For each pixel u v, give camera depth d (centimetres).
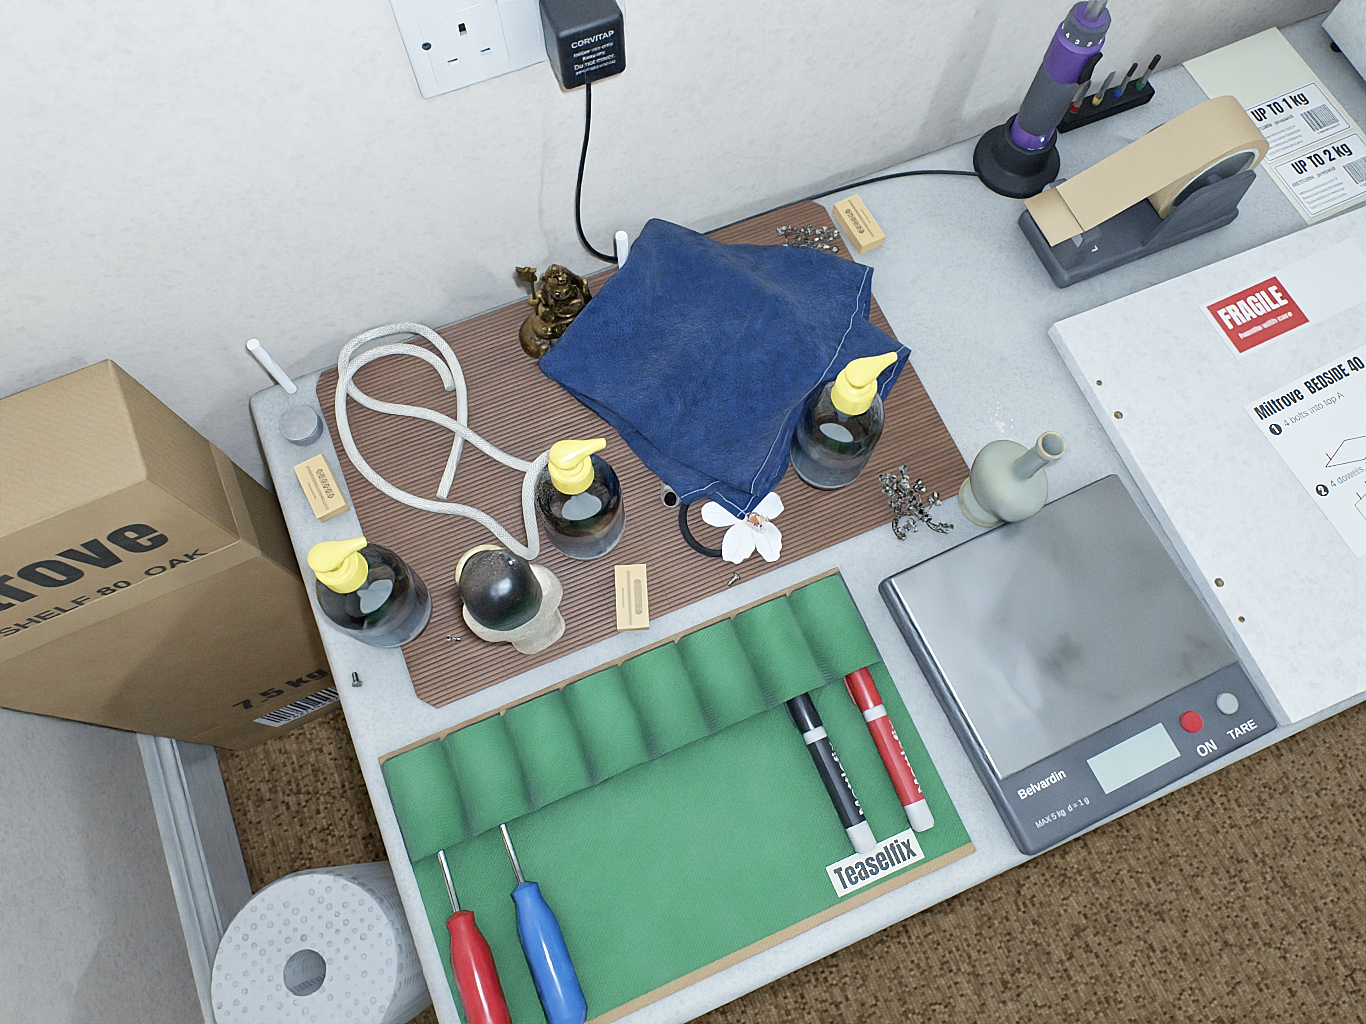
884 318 83.4
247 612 95.8
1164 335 81.7
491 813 68.0
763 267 81.7
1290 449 78.4
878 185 88.2
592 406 78.5
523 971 66.6
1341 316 82.5
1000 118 94.9
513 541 75.1
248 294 74.1
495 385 81.0
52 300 66.6
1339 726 145.1
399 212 72.6
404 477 78.2
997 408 81.1
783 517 77.5
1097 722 69.6
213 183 63.1
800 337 78.2
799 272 81.8
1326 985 133.6
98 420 68.0
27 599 74.6
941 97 87.5
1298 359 81.1
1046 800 68.4
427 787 68.8
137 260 66.5
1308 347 81.5
